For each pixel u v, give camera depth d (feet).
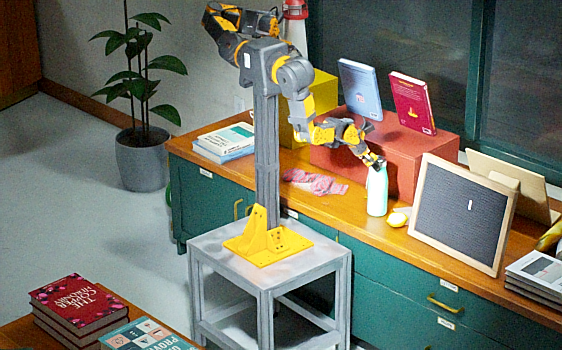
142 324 9.994
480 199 12.546
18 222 17.524
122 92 17.753
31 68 21.602
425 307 13.139
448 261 12.823
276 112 12.915
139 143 18.247
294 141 15.463
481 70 14.799
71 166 19.266
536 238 13.271
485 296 12.328
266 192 13.234
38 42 21.793
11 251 16.734
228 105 18.234
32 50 21.524
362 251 13.614
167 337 9.813
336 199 14.184
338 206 14.019
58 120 21.002
